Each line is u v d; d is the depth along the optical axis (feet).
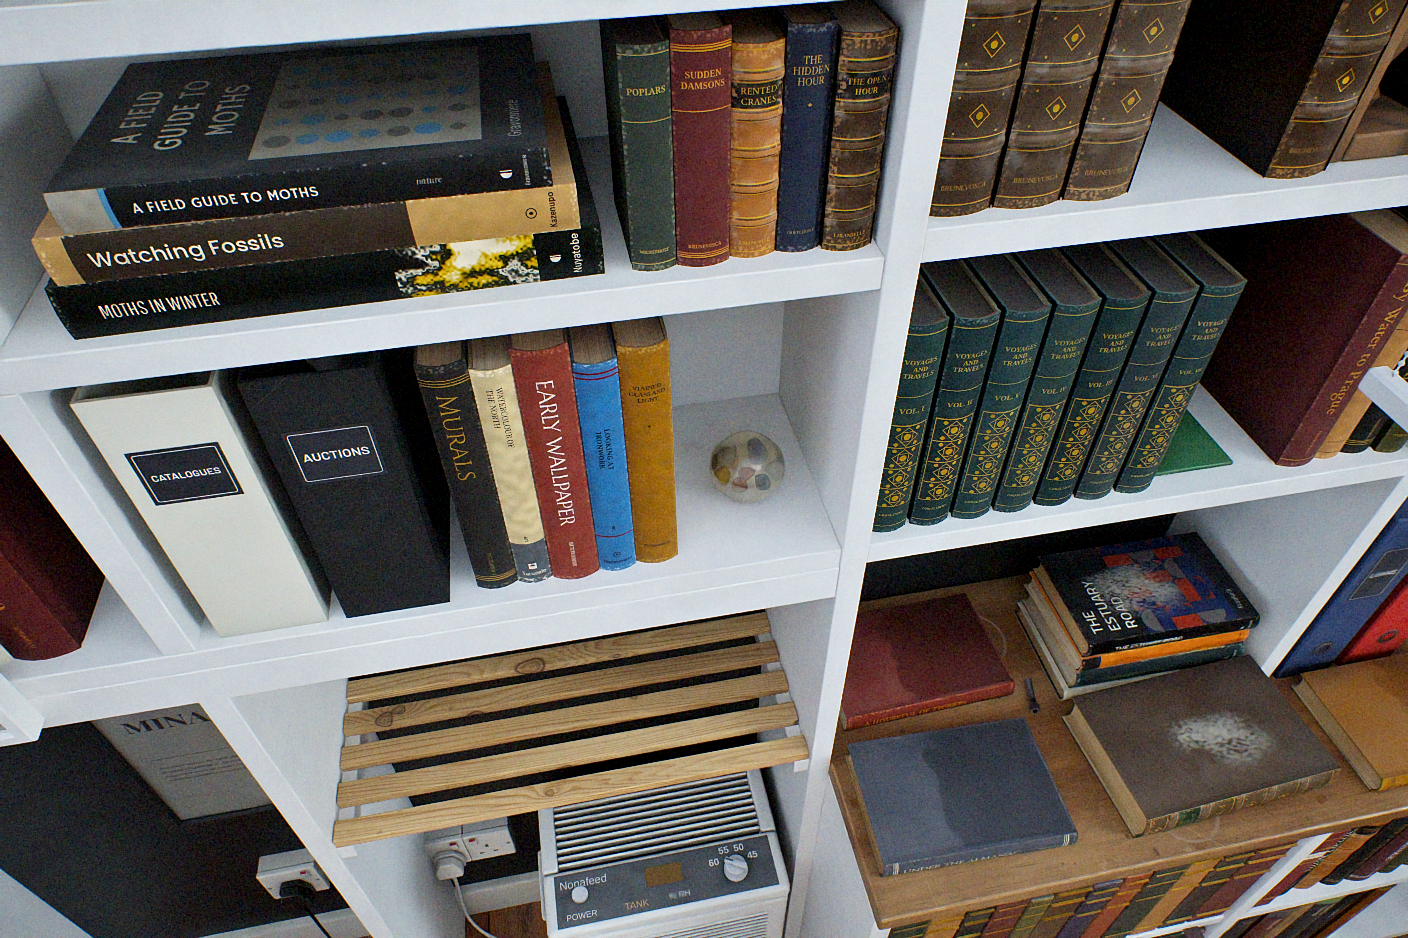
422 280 1.861
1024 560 4.186
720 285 1.953
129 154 1.715
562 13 1.521
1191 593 3.684
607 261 1.985
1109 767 3.457
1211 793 3.321
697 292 1.954
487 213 1.782
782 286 1.986
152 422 1.955
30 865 4.343
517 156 1.717
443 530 2.612
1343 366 2.616
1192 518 4.045
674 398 3.111
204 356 1.832
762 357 3.062
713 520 2.754
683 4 1.548
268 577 2.342
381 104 1.865
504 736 3.596
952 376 2.334
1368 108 2.214
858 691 3.705
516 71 1.981
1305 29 1.937
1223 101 2.194
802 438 2.941
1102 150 1.956
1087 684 3.704
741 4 1.566
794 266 1.964
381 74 1.976
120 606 2.546
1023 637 4.002
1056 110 1.866
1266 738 3.474
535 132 1.764
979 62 1.765
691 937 4.234
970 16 1.709
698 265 1.964
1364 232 2.465
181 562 2.249
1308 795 3.477
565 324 1.945
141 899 4.771
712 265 1.970
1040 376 2.403
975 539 2.760
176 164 1.683
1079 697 3.608
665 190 1.838
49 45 1.411
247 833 4.522
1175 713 3.553
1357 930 5.156
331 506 2.217
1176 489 2.827
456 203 1.760
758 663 3.857
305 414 2.017
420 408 2.523
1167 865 3.346
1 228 1.838
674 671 3.800
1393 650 3.863
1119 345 2.363
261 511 2.186
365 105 1.862
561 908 4.004
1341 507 3.241
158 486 2.074
